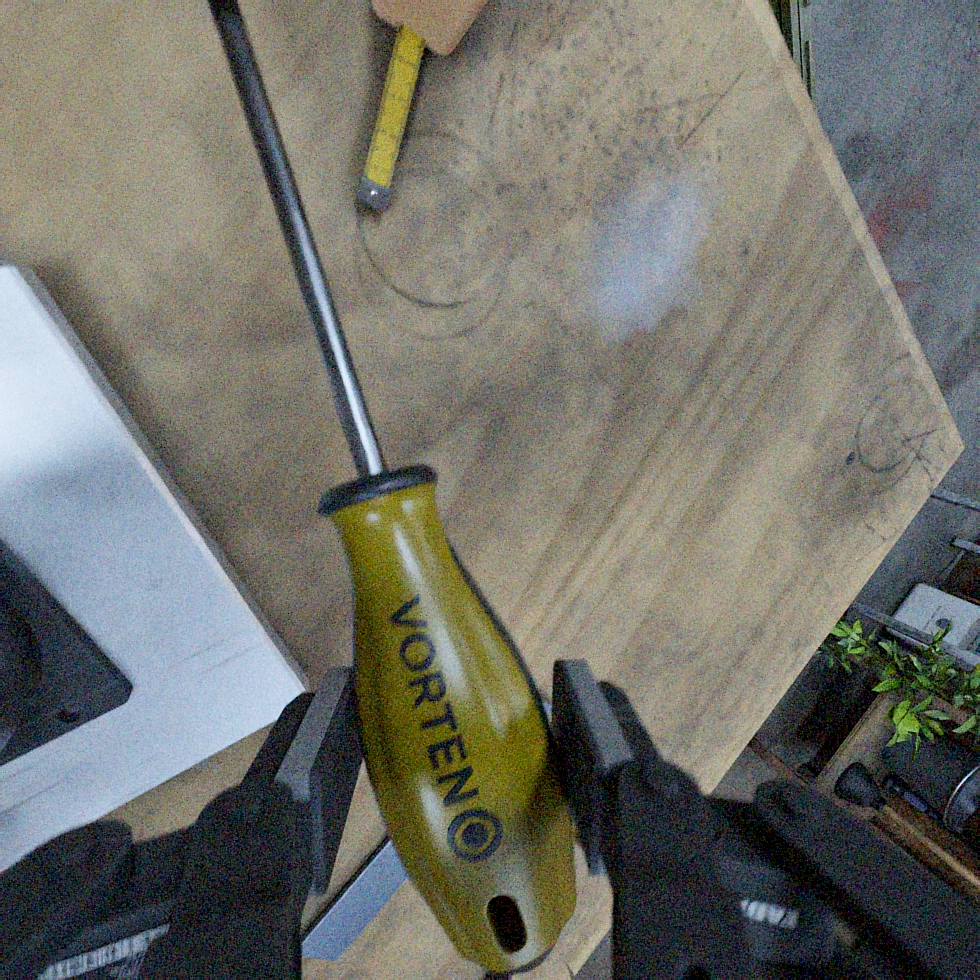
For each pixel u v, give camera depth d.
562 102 0.172
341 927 0.238
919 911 0.057
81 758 0.159
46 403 0.130
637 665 0.273
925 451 0.324
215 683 0.169
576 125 0.176
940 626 1.858
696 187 0.202
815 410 0.269
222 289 0.149
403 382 0.179
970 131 1.380
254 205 0.146
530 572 0.225
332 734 0.088
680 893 0.053
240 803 0.069
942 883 0.060
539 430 0.206
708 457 0.248
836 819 0.069
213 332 0.152
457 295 0.177
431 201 0.165
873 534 0.328
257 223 0.148
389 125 0.149
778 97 0.204
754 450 0.260
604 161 0.183
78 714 0.153
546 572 0.229
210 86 0.135
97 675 0.149
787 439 0.267
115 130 0.130
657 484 0.240
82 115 0.127
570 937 0.328
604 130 0.180
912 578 1.993
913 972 0.053
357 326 0.167
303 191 0.150
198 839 0.065
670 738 0.305
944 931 0.054
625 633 0.262
